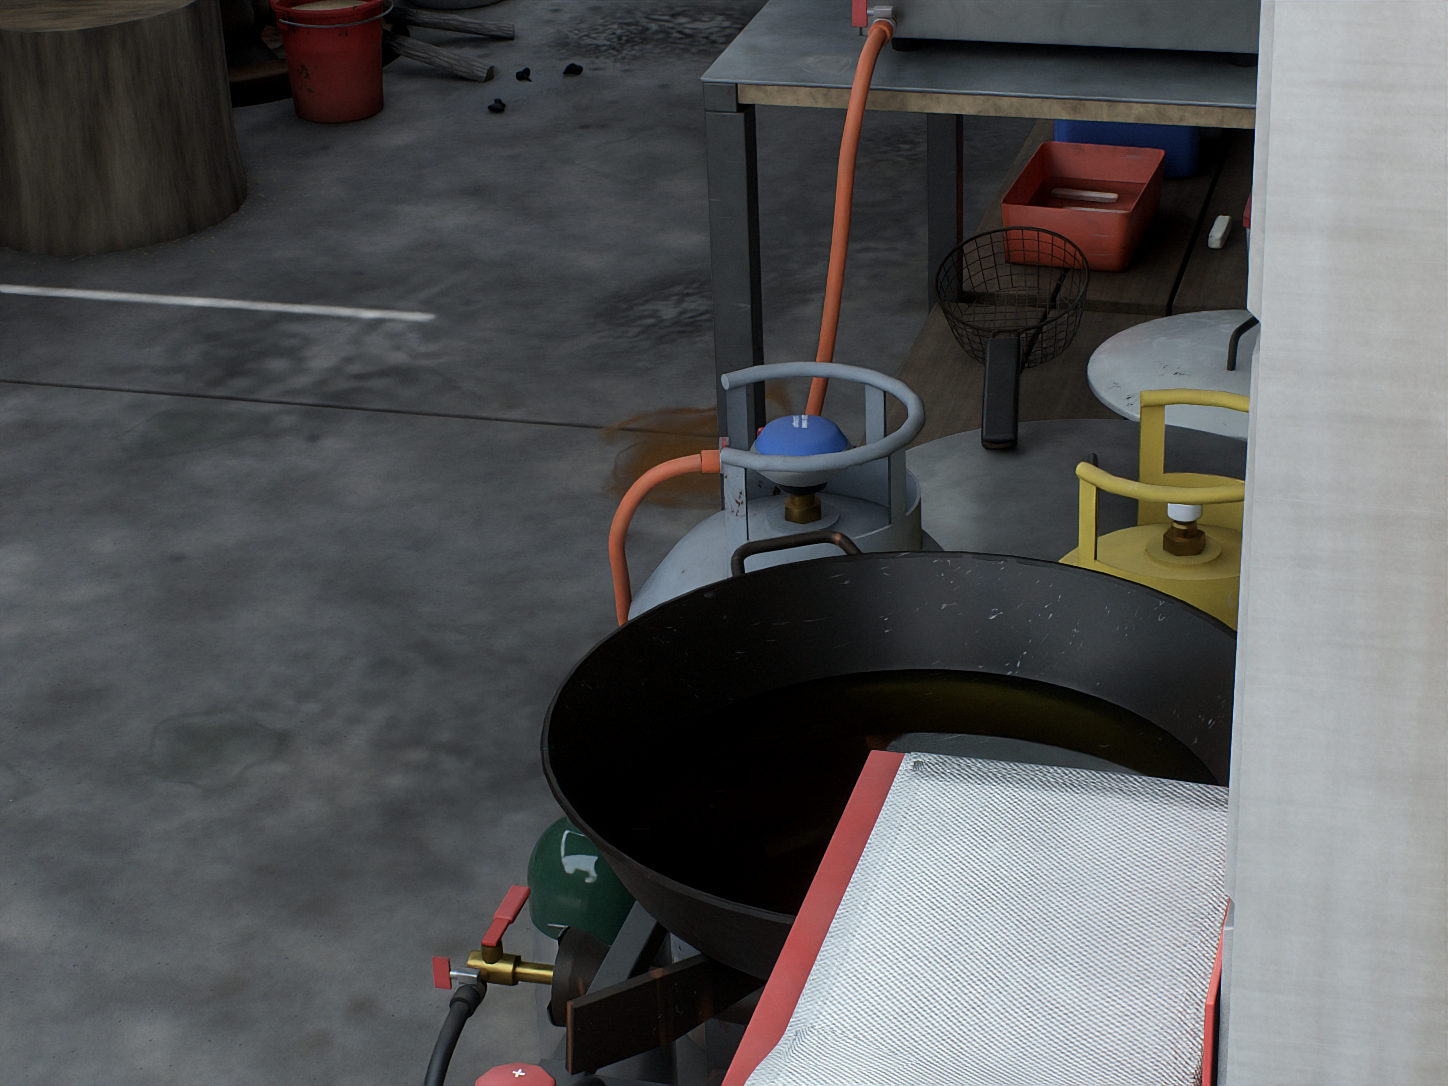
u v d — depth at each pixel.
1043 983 1.427
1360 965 1.123
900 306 4.206
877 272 4.326
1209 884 1.502
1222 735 2.079
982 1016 1.404
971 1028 1.396
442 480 3.747
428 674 3.297
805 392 3.950
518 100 5.104
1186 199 3.856
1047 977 1.431
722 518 2.545
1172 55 2.555
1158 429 2.484
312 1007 2.739
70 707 3.260
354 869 2.946
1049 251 3.645
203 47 4.524
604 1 5.620
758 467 2.381
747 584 2.205
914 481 2.511
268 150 4.918
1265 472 1.045
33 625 3.437
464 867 2.942
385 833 3.004
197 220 4.580
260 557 3.572
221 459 3.829
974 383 3.352
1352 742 1.083
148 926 2.868
